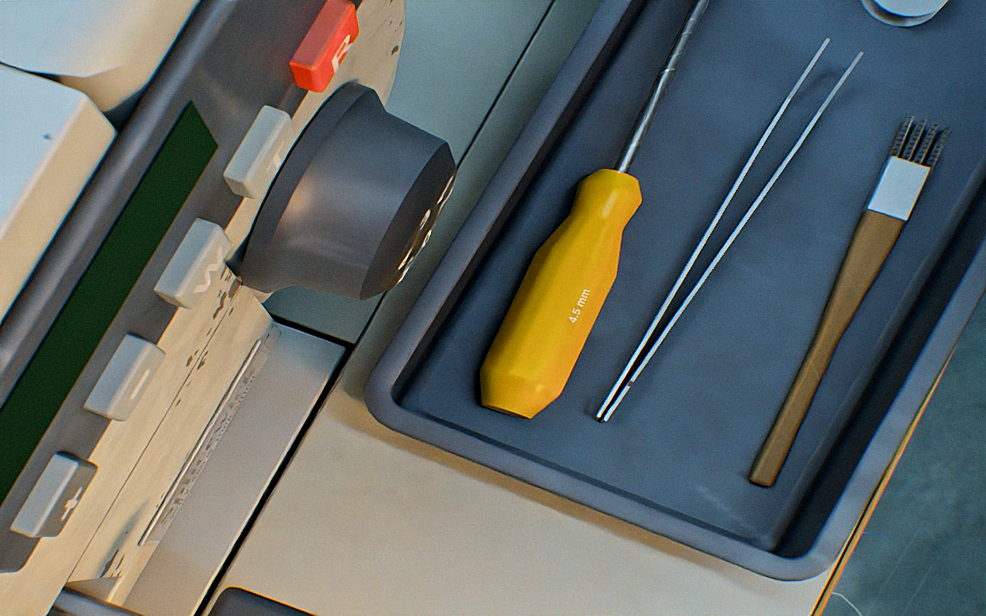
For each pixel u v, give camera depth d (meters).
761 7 0.438
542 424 0.417
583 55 0.395
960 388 1.189
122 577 0.391
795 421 0.413
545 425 0.417
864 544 1.168
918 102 0.433
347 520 0.416
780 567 0.373
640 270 0.424
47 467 0.251
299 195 0.319
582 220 0.411
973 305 0.385
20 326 0.209
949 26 0.437
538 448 0.416
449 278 0.385
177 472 0.386
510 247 0.425
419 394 0.418
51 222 0.208
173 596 0.412
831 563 0.374
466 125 0.435
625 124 0.432
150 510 0.378
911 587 1.162
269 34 0.243
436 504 0.417
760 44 0.436
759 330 0.422
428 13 0.441
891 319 0.422
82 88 0.205
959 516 1.172
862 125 0.432
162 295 0.260
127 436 0.314
